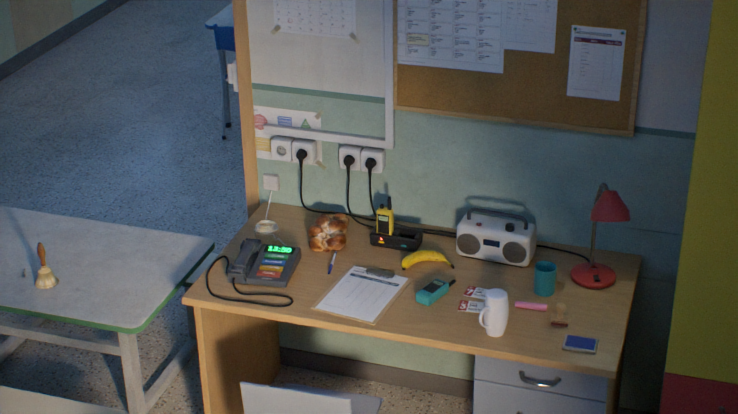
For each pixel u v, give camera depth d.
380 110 3.993
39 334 4.265
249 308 3.663
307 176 4.208
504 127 3.880
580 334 3.519
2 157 6.380
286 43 3.983
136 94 7.169
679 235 3.868
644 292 4.007
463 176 4.013
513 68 3.757
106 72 7.503
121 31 8.206
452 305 3.668
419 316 3.614
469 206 4.061
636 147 3.770
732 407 3.558
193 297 3.722
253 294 3.727
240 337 4.147
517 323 3.575
